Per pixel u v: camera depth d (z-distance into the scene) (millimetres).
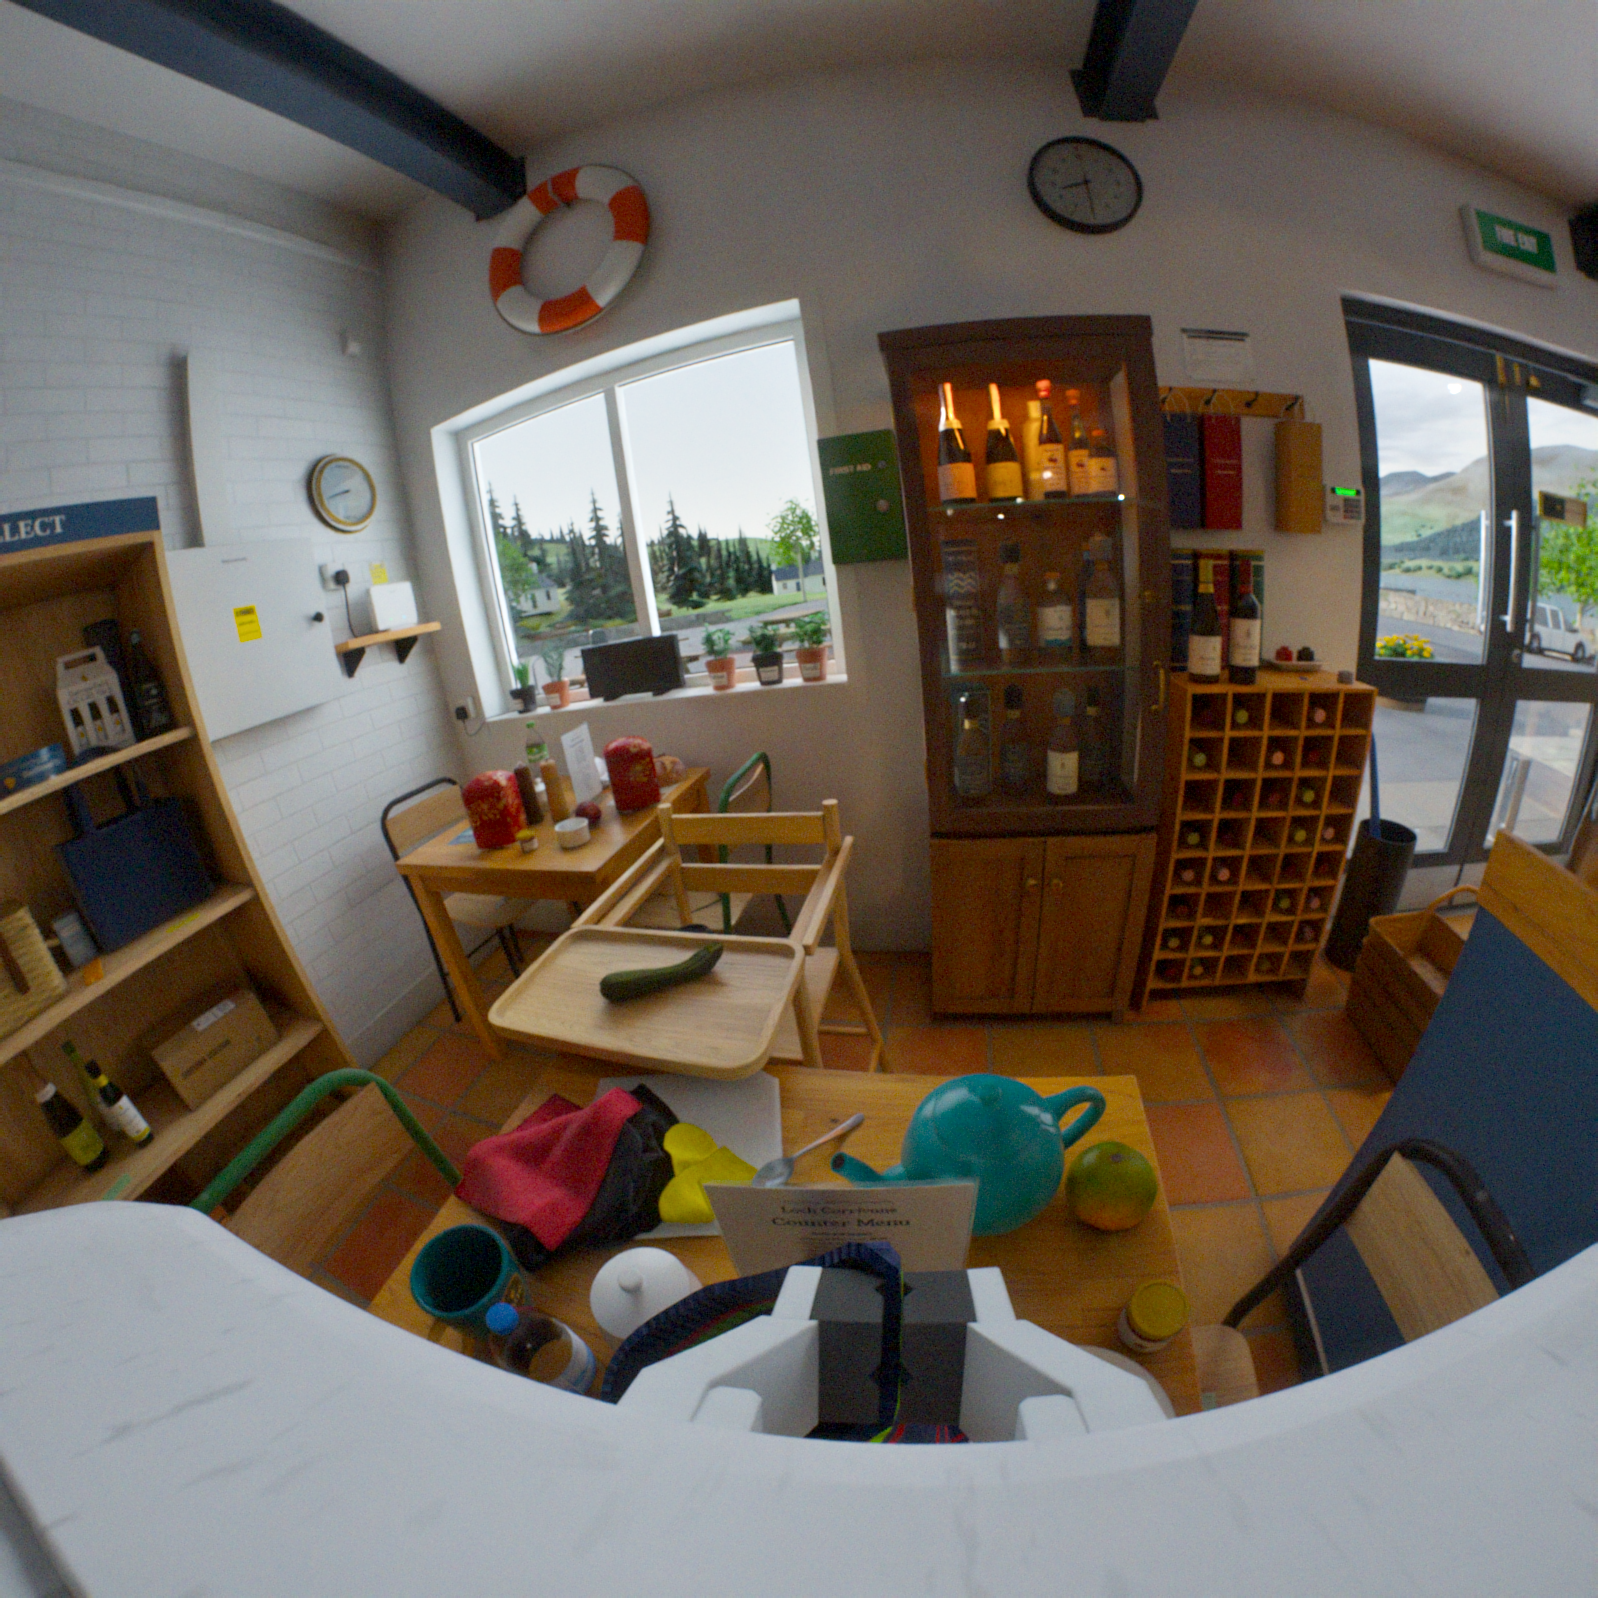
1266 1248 782
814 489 1644
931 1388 54
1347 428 1040
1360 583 1189
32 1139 574
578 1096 627
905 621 1610
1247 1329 653
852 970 1173
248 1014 1048
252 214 907
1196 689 1176
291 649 1355
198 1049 909
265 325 1118
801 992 818
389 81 707
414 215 1368
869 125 1042
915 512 1148
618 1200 446
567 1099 623
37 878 713
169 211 649
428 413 1684
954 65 892
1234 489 1154
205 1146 1022
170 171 592
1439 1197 398
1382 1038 1061
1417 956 1123
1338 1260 561
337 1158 520
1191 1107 1169
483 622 2065
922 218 1145
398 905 1865
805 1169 510
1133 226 1005
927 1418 52
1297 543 1217
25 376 500
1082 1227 398
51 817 756
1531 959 340
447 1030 1841
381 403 1646
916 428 1078
